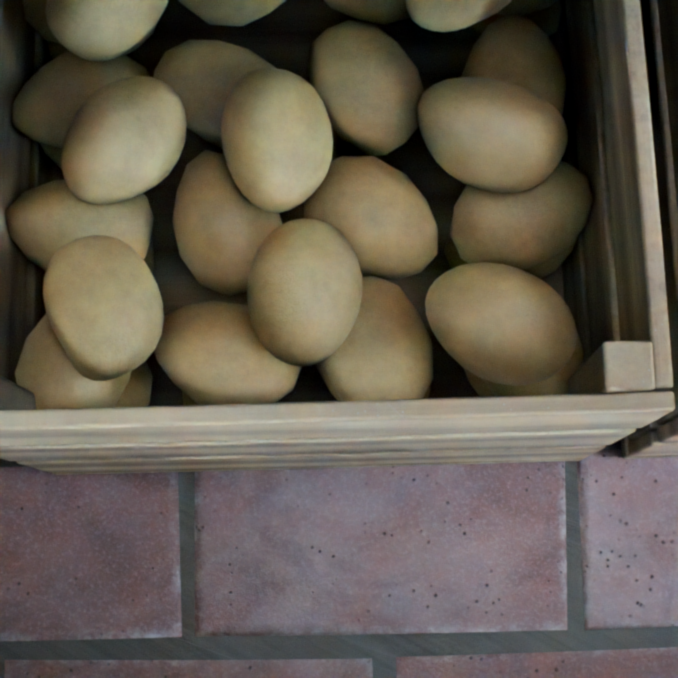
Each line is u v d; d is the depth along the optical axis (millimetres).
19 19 676
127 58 661
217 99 635
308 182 592
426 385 618
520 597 735
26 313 693
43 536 754
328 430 546
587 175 650
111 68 646
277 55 796
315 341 567
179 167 784
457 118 586
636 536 738
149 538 751
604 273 612
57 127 643
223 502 753
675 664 724
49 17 614
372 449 639
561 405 509
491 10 606
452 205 770
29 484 761
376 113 632
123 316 571
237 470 753
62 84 640
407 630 734
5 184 645
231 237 620
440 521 745
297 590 741
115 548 751
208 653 738
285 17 801
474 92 585
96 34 608
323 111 603
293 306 565
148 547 750
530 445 639
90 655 741
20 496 760
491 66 634
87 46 612
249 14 663
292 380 623
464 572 739
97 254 585
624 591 732
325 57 639
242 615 739
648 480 744
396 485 751
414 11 616
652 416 525
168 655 739
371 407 512
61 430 523
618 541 738
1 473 764
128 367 576
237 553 747
